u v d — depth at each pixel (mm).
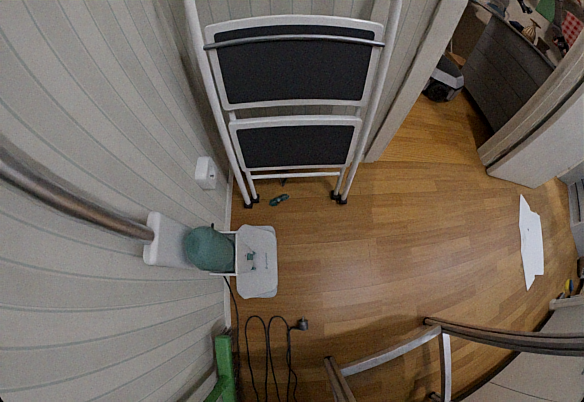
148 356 209
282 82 395
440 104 1115
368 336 630
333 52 335
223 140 513
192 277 446
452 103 1136
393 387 521
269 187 865
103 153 191
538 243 690
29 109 58
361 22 275
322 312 676
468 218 798
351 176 676
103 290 167
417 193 852
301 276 729
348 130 519
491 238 748
